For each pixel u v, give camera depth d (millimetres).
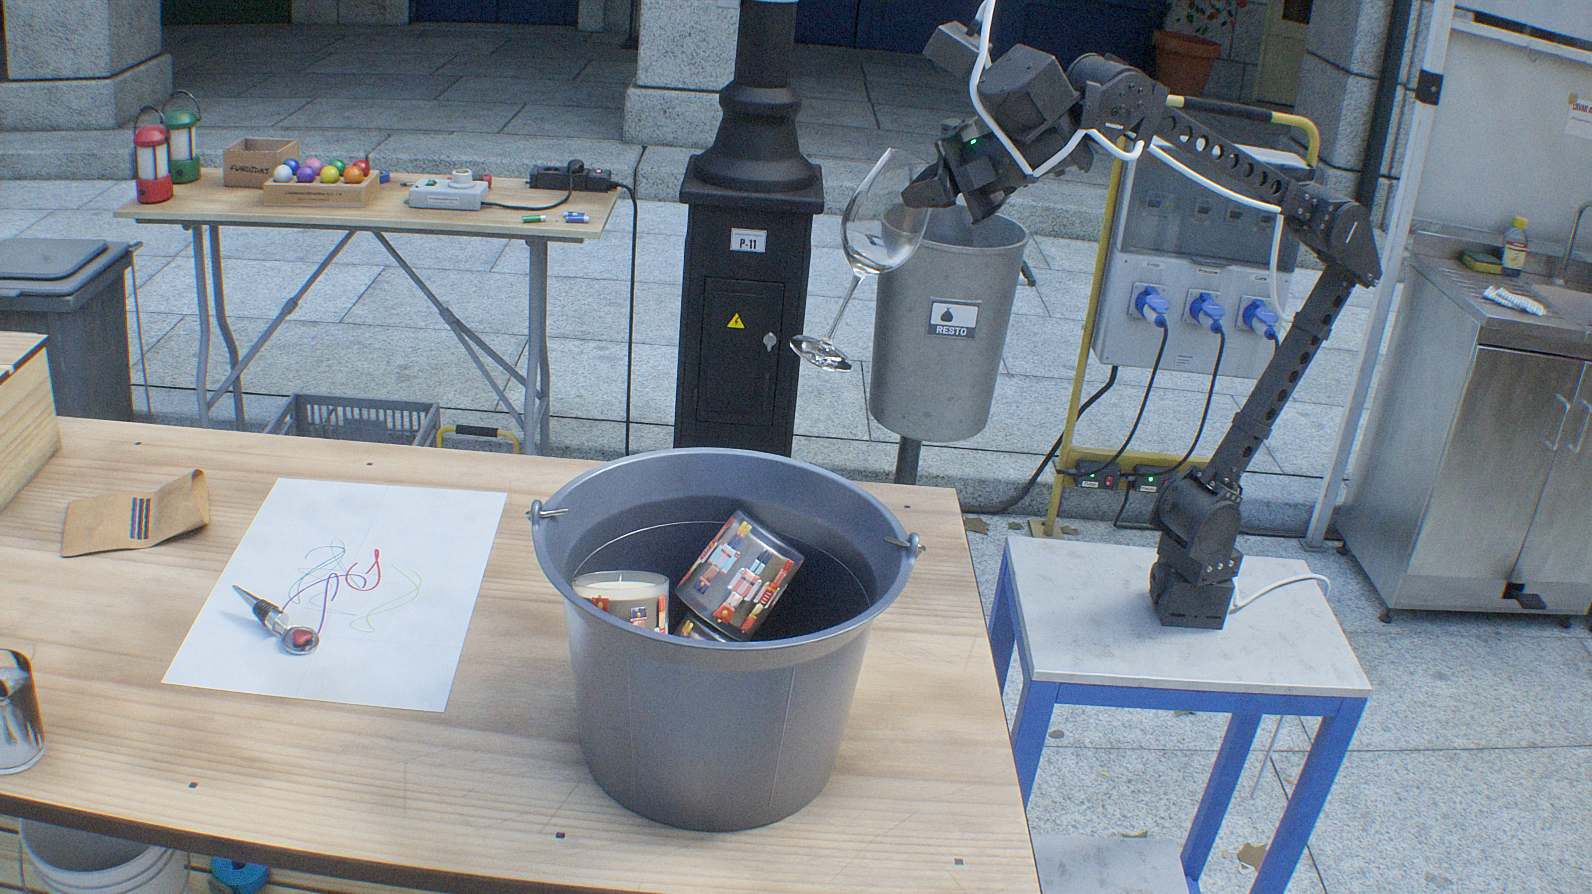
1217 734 2579
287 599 1298
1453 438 2718
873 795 1129
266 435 1614
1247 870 2208
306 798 1042
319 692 1171
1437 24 2650
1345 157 5498
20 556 1299
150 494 1450
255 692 1157
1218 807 1926
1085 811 2345
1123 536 3295
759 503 1202
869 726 1216
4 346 1426
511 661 1253
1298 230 1405
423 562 1391
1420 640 2943
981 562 3124
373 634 1264
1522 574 2897
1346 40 5344
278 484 1506
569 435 3307
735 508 1207
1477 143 2824
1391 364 3041
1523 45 2666
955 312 2610
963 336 2637
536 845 1032
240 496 1473
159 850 1451
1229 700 1493
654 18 5251
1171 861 1888
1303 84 5856
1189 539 1507
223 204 2630
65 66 5242
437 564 1390
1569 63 2714
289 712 1140
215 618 1252
